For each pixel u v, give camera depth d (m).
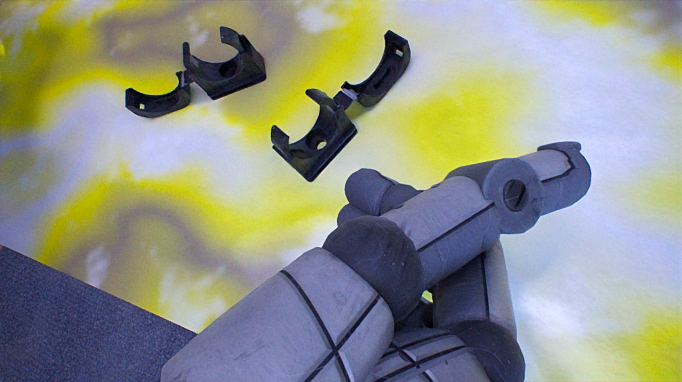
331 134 0.223
